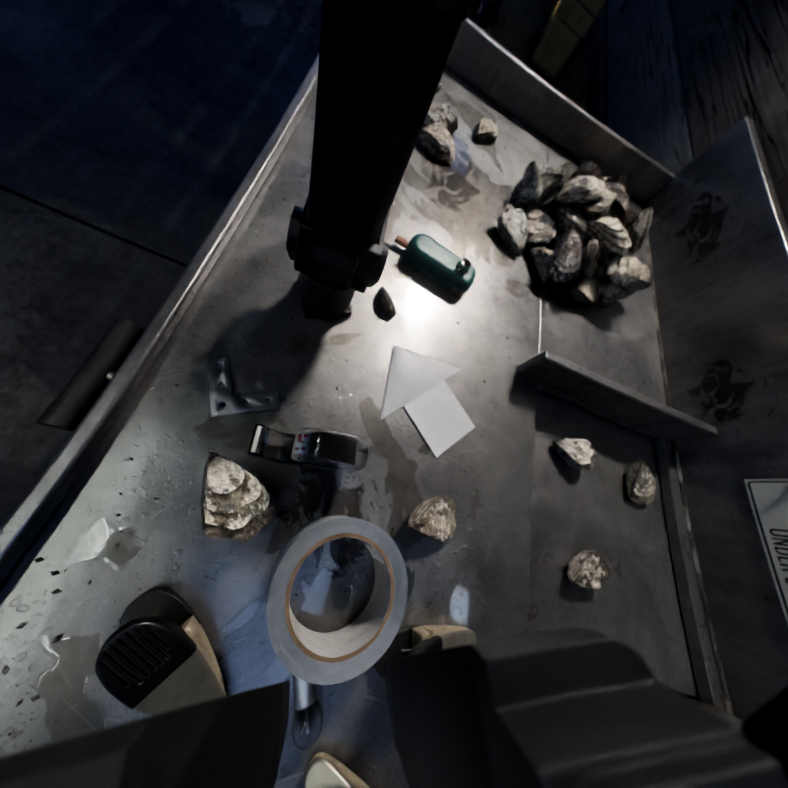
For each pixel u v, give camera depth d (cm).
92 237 113.5
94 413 23.9
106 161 123.8
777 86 63.4
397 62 12.9
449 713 6.1
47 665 20.9
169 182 130.3
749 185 55.8
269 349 32.1
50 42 130.9
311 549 23.8
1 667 20.4
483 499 35.6
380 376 35.7
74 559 22.6
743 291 50.5
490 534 34.6
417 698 7.6
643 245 68.8
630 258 50.2
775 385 43.5
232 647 24.0
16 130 116.3
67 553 22.6
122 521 24.0
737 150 60.0
